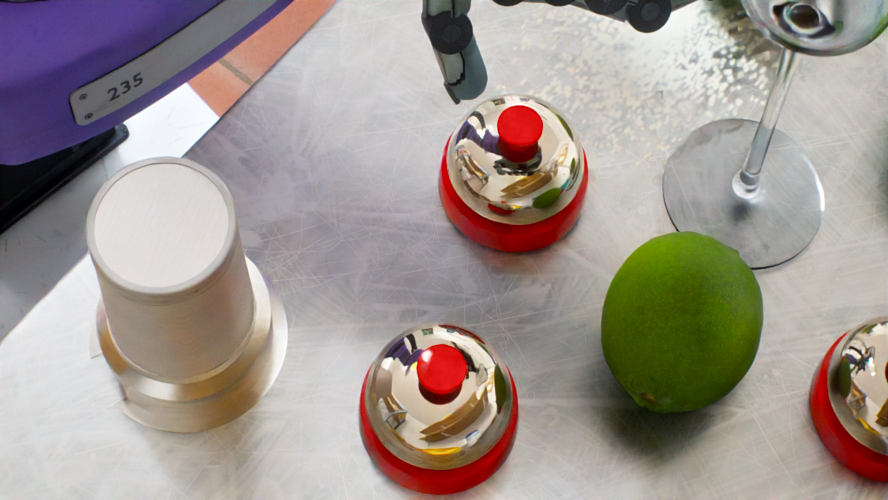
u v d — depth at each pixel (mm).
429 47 743
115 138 1455
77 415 659
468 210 691
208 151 716
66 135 888
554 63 741
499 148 677
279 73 735
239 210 703
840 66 745
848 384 640
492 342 678
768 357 678
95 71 857
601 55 743
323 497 646
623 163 718
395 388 630
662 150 721
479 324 682
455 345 638
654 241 649
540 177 674
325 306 684
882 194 715
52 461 650
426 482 639
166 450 653
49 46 843
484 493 649
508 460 655
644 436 661
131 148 1460
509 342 678
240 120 724
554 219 690
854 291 693
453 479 638
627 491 650
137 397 652
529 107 676
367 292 687
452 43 590
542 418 664
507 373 644
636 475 653
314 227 700
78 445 653
